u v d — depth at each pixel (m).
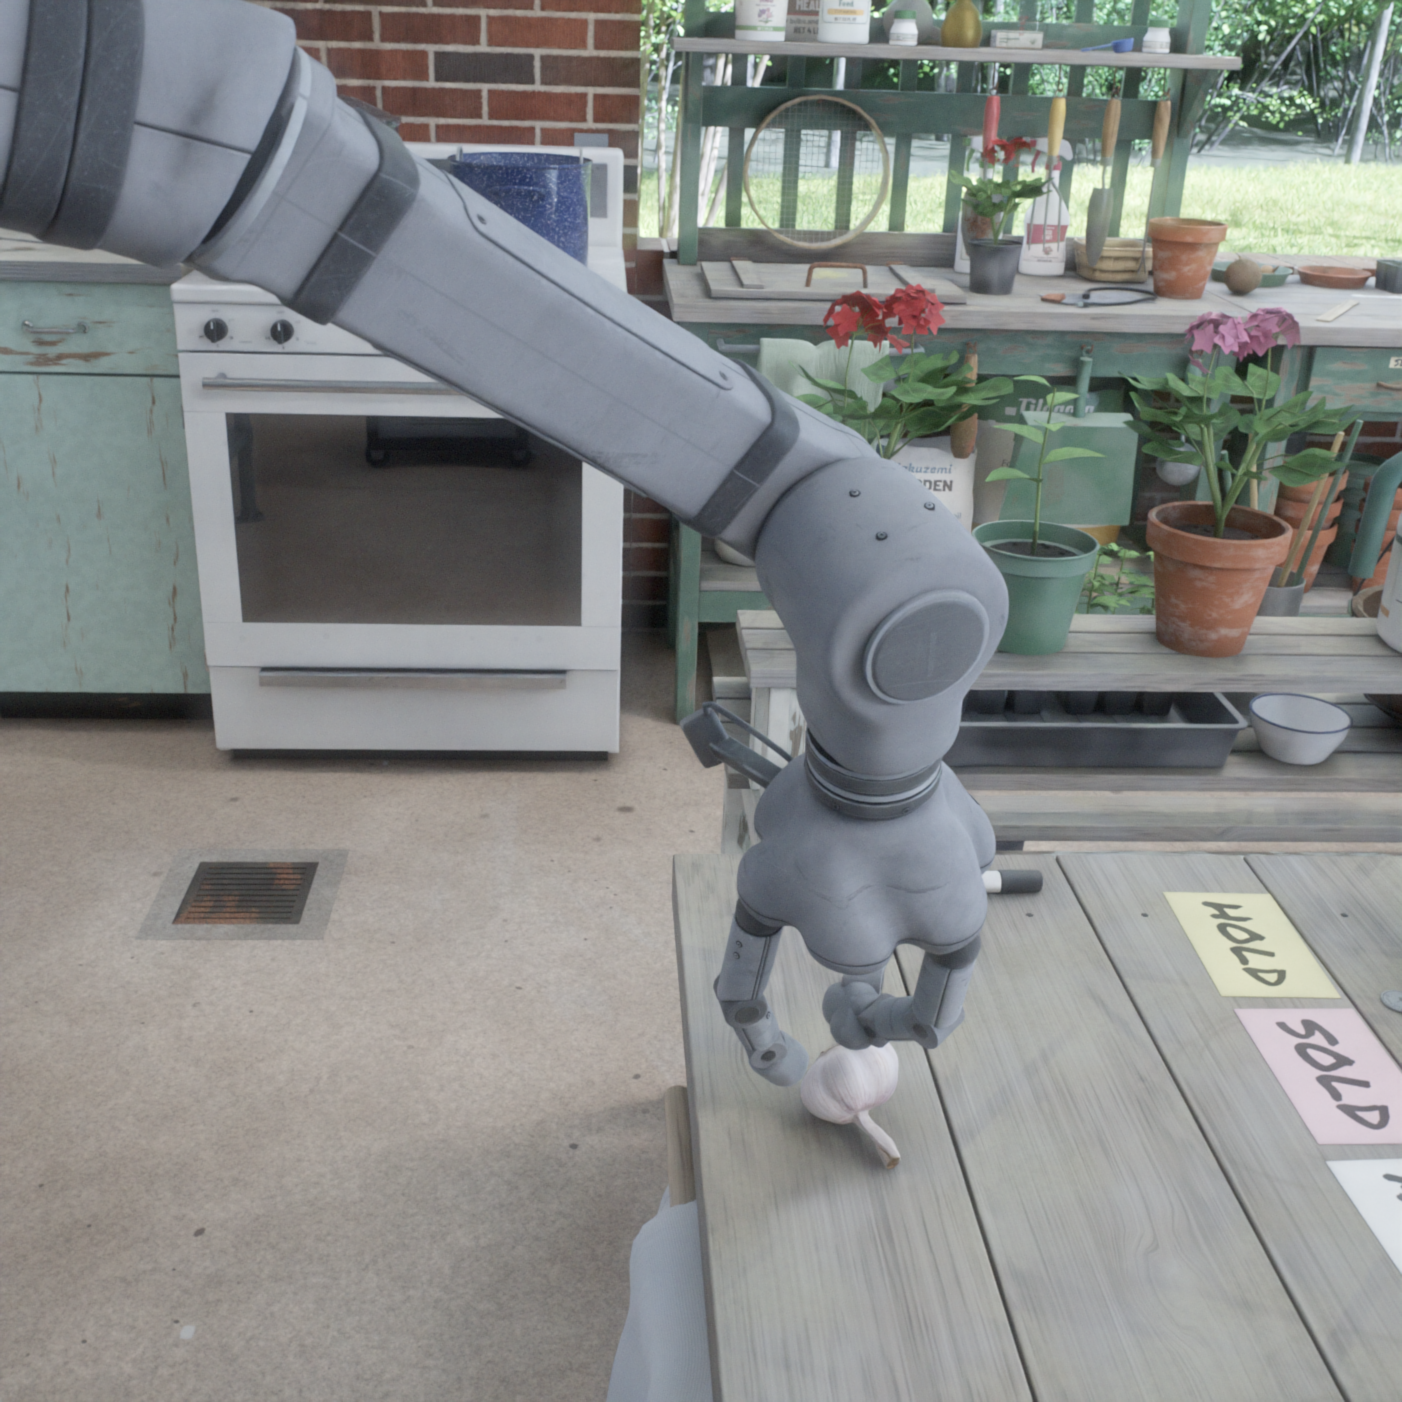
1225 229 3.082
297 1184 1.981
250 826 2.825
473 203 0.540
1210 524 1.613
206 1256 1.864
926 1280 0.768
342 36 3.219
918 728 0.639
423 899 2.616
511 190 2.636
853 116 3.291
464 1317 1.791
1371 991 1.011
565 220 2.720
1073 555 1.559
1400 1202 0.829
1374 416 3.009
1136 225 13.827
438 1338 1.762
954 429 3.021
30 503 2.952
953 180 3.044
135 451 2.924
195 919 2.537
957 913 0.697
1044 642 1.546
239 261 0.505
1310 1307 0.760
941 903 0.693
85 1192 1.956
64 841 2.754
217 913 2.557
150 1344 1.741
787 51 3.034
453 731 3.006
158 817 2.844
